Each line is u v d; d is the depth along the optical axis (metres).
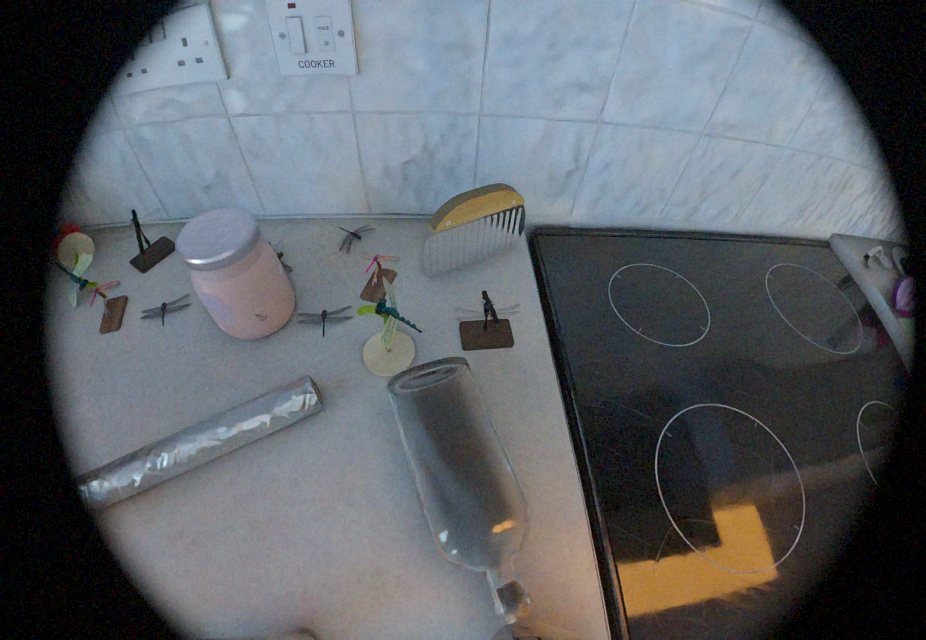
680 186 0.543
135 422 0.336
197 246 0.319
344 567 0.288
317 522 0.306
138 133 0.402
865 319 0.531
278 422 0.332
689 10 0.353
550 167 0.506
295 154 0.459
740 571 0.314
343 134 0.445
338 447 0.346
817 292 0.556
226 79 0.367
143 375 0.367
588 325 0.476
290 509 0.310
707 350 0.467
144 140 0.411
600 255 0.557
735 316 0.507
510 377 0.405
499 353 0.422
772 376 0.451
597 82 0.417
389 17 0.349
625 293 0.514
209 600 0.258
